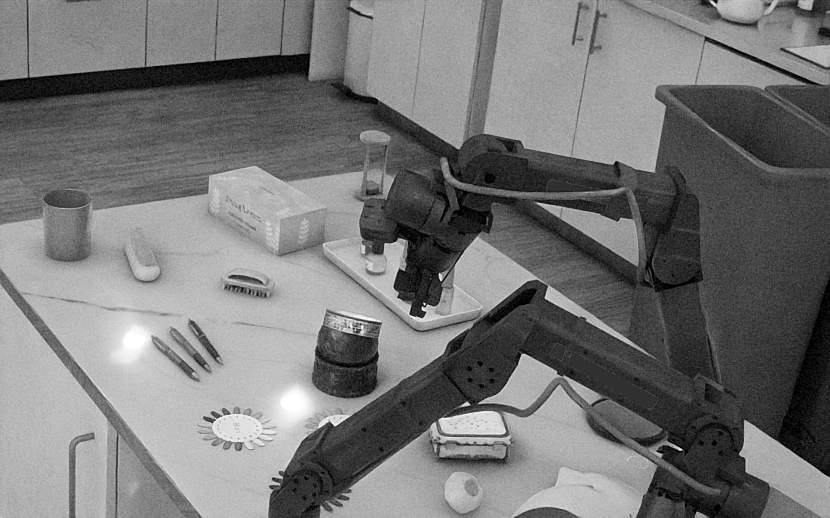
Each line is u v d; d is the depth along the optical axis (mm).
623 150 4063
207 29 5245
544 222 4518
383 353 2069
